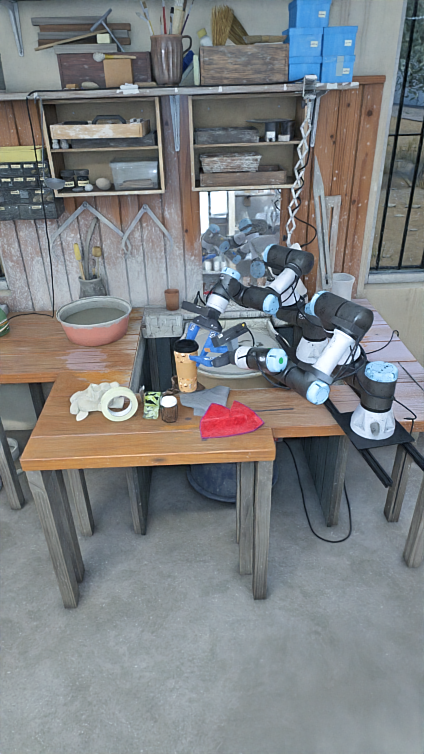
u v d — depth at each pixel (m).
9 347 2.110
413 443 1.943
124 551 2.070
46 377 1.929
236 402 1.671
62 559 1.713
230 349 1.416
